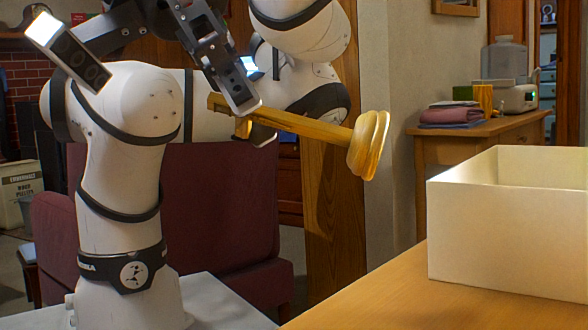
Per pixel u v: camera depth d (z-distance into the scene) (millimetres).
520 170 818
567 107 4150
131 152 726
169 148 1682
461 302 562
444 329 508
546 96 6523
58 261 1925
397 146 2040
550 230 549
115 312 774
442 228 608
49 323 903
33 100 4545
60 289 2016
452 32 2366
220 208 1853
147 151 735
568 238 541
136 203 767
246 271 2009
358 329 517
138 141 706
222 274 1993
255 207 1956
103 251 766
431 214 613
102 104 700
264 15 762
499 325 510
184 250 1808
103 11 5078
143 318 784
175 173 1713
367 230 2116
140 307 783
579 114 4163
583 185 776
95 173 741
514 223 566
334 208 2241
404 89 2061
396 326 519
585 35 4261
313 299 2375
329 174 2231
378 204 2070
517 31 3021
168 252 1772
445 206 603
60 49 460
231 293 984
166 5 471
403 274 645
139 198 769
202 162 1765
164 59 4938
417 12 2111
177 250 1791
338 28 842
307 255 2359
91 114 712
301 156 2300
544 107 6588
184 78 850
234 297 966
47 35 451
